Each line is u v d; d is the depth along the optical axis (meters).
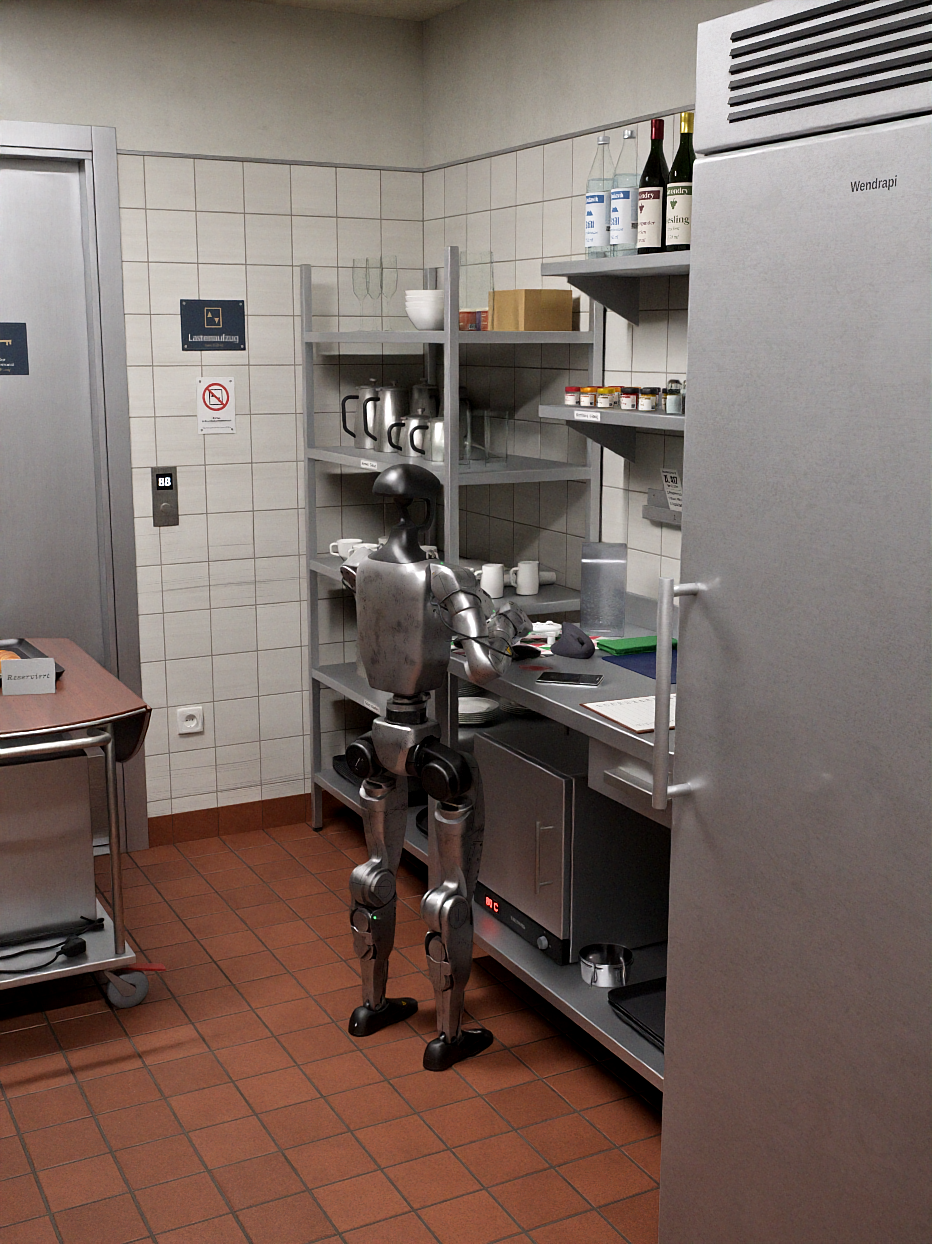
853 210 1.672
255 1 4.135
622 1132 2.865
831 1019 1.841
